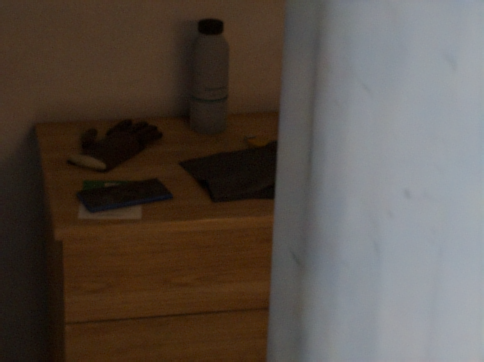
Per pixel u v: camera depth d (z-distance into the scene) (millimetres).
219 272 2411
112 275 2372
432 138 861
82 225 2315
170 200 2409
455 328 829
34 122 2716
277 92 2789
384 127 938
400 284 925
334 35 1036
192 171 2514
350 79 1009
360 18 976
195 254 2386
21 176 2761
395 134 902
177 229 2344
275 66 2764
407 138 885
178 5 2669
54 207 2371
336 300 1088
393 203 915
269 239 2402
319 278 1127
